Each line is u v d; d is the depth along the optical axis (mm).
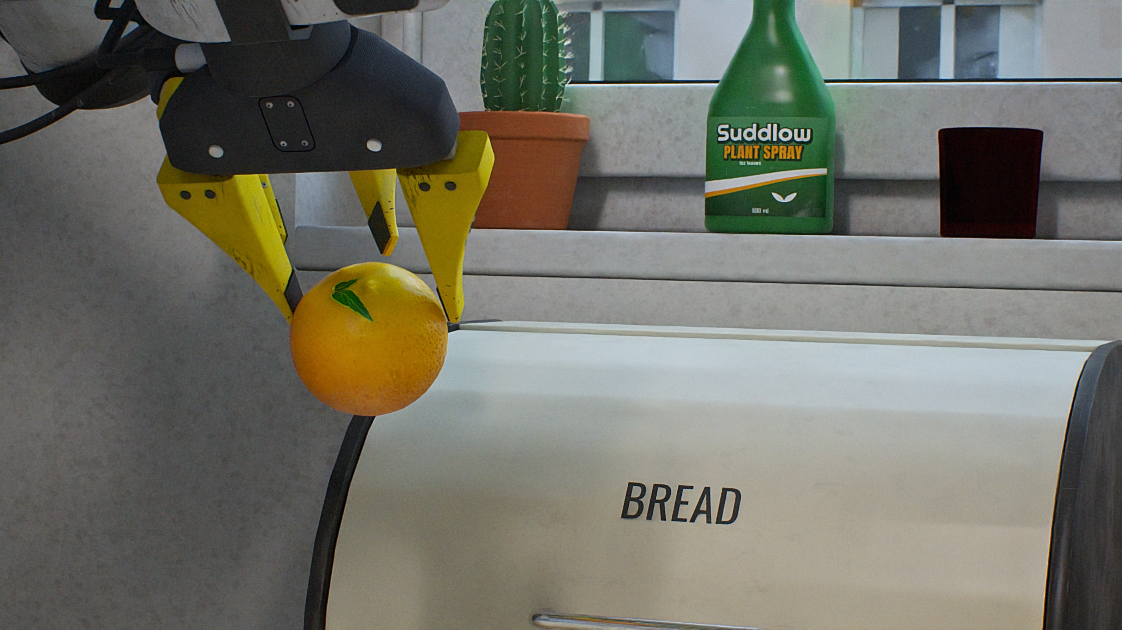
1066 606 1038
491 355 1242
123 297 1567
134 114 1560
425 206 905
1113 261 1331
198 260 1545
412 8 807
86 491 1581
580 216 1575
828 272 1391
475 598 1134
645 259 1433
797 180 1433
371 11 808
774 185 1435
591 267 1445
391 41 1623
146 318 1561
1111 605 1207
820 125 1434
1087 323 1337
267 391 1529
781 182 1434
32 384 1594
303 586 1523
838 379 1165
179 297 1551
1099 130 1428
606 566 1117
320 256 1513
